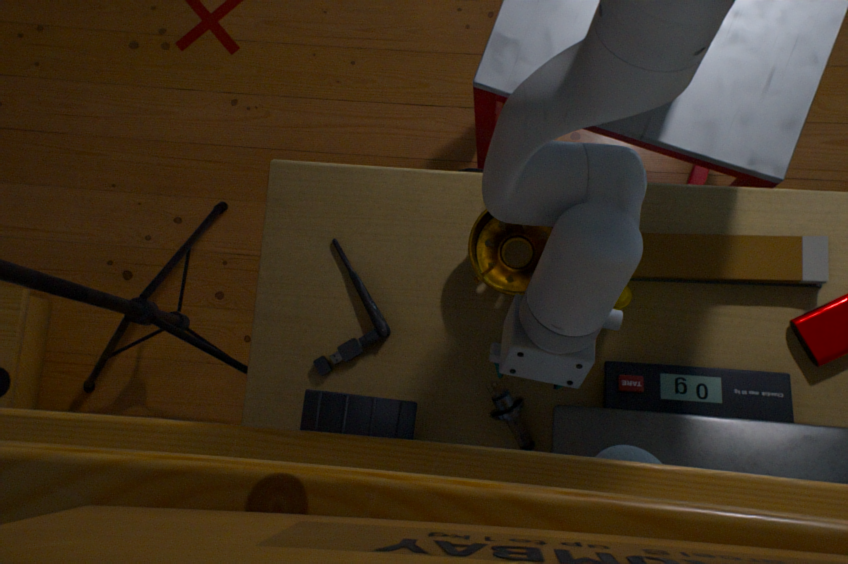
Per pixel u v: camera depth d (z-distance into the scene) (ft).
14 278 3.846
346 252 3.538
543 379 2.929
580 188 2.577
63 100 6.810
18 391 6.250
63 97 6.813
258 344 3.514
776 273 3.339
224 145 6.674
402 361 3.463
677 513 0.873
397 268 3.514
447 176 3.549
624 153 2.632
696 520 0.871
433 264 3.505
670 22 2.044
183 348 6.491
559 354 2.807
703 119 3.640
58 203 6.706
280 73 6.716
